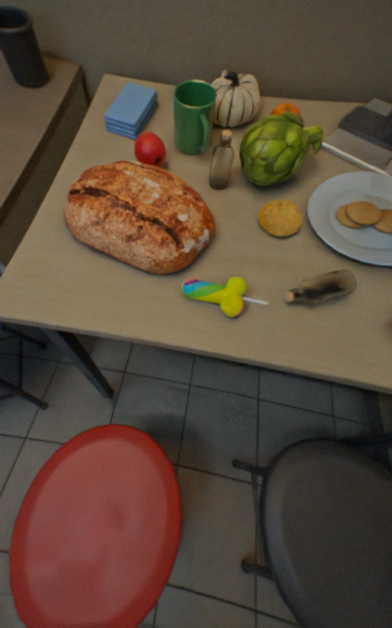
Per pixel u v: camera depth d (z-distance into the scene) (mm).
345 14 656
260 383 1176
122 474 637
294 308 496
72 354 714
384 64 709
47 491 624
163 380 1170
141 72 789
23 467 1039
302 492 634
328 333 477
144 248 472
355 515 623
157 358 1210
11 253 635
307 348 465
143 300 496
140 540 593
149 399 1137
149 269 500
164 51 746
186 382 1169
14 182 610
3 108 708
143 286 509
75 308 486
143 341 471
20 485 1017
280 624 899
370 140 669
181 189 504
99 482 630
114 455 651
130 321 478
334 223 575
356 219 561
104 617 553
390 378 449
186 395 1146
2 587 920
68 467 641
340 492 637
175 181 518
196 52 736
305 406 1144
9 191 599
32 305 487
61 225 565
